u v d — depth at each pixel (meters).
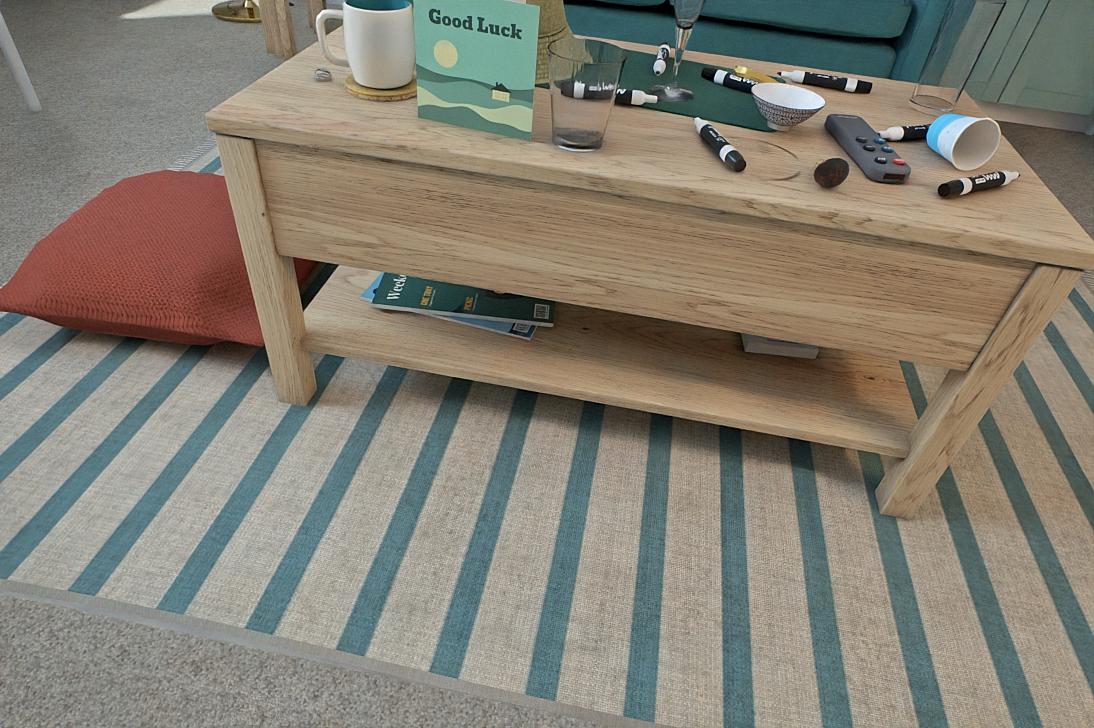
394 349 1.001
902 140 0.881
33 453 0.951
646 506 0.971
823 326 0.816
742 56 1.857
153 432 0.996
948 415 0.861
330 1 2.745
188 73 2.062
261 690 0.742
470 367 0.985
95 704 0.717
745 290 0.803
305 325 1.025
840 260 0.758
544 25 0.906
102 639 0.768
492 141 0.770
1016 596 0.909
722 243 0.770
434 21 0.728
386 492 0.951
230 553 0.860
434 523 0.919
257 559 0.857
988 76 2.250
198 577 0.832
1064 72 2.206
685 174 0.747
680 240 0.776
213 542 0.869
